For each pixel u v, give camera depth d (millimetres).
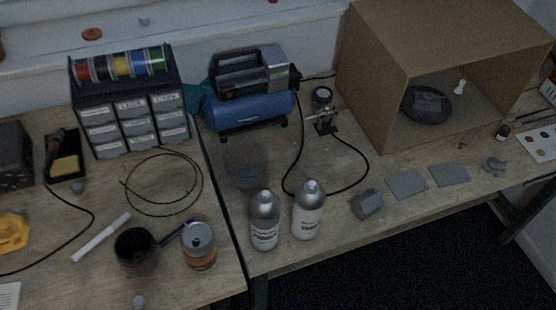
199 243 821
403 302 1807
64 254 908
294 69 1207
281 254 1045
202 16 1179
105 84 955
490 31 1134
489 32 1131
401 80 1039
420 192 1178
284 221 1099
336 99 1372
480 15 1175
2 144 964
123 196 1000
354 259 1910
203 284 888
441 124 1327
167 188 1020
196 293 876
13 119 1116
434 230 2021
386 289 1836
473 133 1320
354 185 1174
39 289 862
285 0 1248
